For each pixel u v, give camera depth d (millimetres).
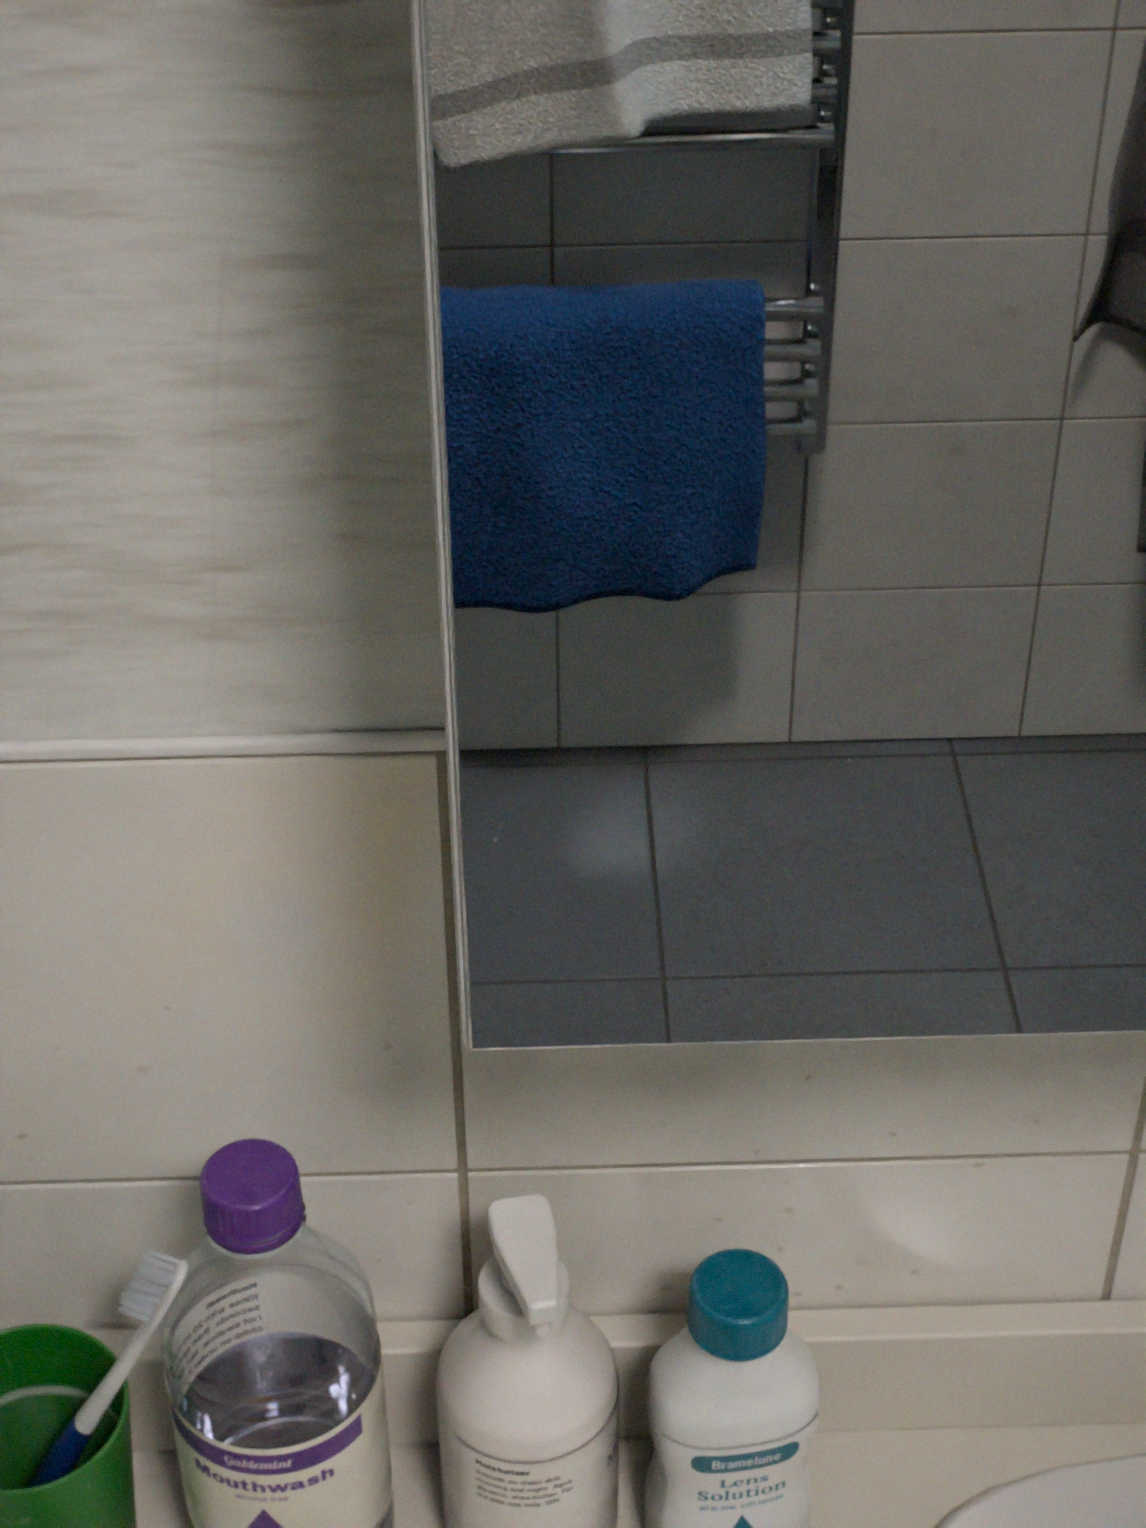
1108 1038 894
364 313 708
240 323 709
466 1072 895
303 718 798
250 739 798
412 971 863
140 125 670
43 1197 931
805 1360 903
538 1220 855
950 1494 985
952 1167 935
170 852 826
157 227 689
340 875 835
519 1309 867
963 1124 920
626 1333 973
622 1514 979
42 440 731
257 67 661
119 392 721
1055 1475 978
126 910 842
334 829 822
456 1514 933
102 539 753
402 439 734
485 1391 886
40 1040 879
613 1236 954
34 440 731
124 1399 902
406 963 861
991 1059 899
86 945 851
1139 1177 942
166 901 840
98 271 697
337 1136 915
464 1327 909
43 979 861
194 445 733
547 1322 834
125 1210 937
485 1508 912
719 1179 936
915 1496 985
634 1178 934
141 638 777
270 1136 913
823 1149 927
